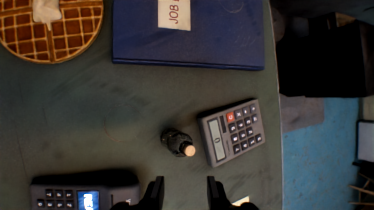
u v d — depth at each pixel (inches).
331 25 63.76
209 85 15.26
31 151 11.10
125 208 5.33
